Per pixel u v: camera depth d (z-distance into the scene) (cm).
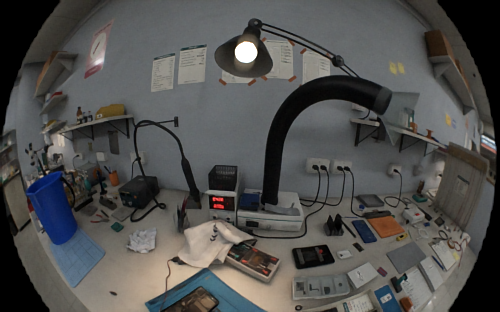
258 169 80.3
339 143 73.5
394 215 57.4
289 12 52.5
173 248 45.2
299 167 78.8
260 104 70.1
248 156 78.4
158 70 65.2
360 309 20.1
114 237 41.7
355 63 58.6
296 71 63.8
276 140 52.4
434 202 54.5
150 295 25.6
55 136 81.7
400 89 58.3
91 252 29.3
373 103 23.2
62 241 22.9
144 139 78.2
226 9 53.4
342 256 41.6
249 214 56.8
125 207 62.1
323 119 70.3
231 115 72.4
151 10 50.4
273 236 55.1
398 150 71.2
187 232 44.5
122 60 61.9
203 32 58.6
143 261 36.4
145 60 63.1
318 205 75.4
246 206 58.3
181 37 59.3
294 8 51.1
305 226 59.7
